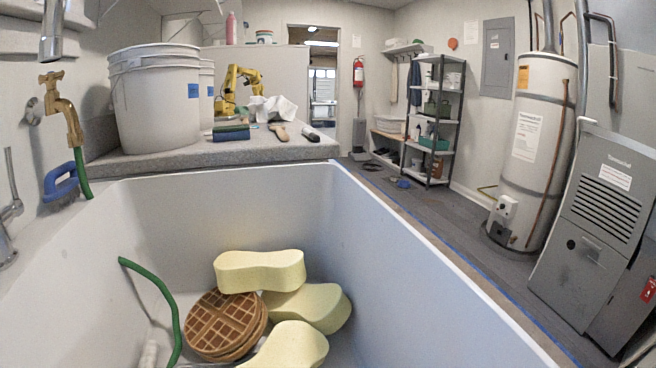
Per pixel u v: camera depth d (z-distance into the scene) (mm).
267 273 449
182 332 431
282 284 442
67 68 325
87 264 281
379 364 330
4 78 147
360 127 3682
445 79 2427
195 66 504
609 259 615
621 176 567
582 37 681
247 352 370
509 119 1859
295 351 350
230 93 1063
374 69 3601
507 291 1166
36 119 246
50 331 154
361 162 3695
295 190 529
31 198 246
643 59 309
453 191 2659
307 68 1471
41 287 166
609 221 640
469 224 1945
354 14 3197
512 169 1422
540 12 1213
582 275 774
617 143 575
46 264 188
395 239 305
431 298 232
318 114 8509
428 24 2671
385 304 325
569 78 940
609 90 548
